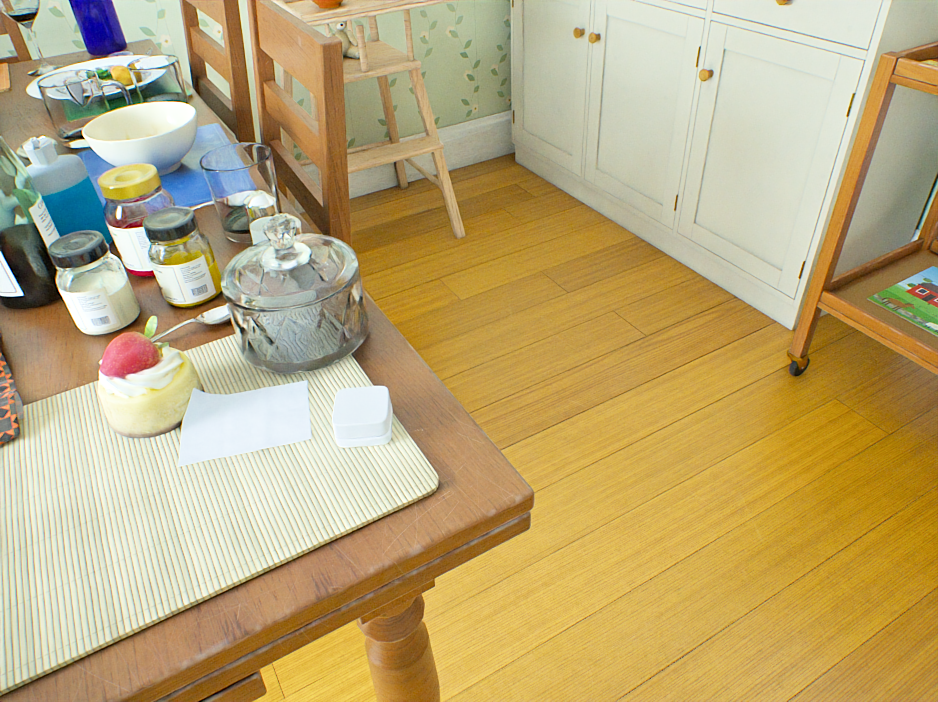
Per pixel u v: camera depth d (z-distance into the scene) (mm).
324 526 474
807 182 1615
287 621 431
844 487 1415
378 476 507
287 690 1144
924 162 1697
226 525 478
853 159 1328
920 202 1796
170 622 428
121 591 441
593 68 2137
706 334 1833
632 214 2238
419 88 2030
